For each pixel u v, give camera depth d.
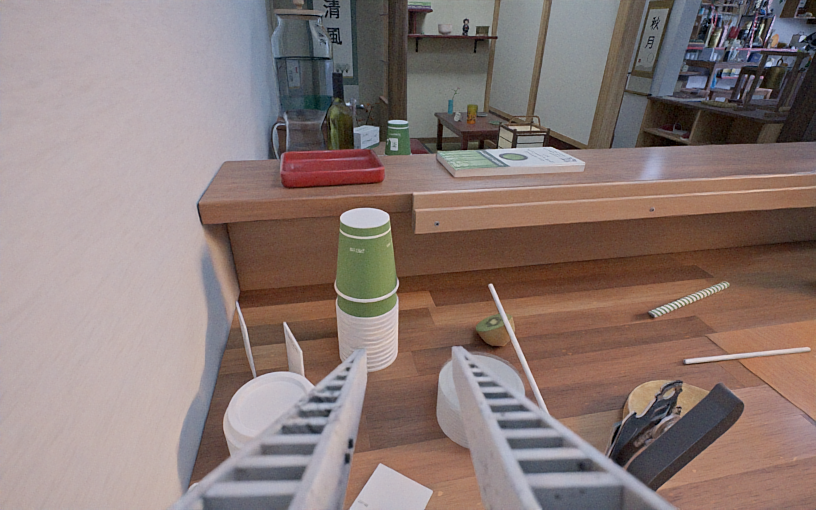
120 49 0.333
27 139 0.219
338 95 1.096
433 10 3.273
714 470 0.426
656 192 0.616
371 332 0.510
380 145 1.598
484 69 3.564
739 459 0.438
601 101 2.176
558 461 0.078
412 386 0.518
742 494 0.405
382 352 0.533
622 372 0.548
